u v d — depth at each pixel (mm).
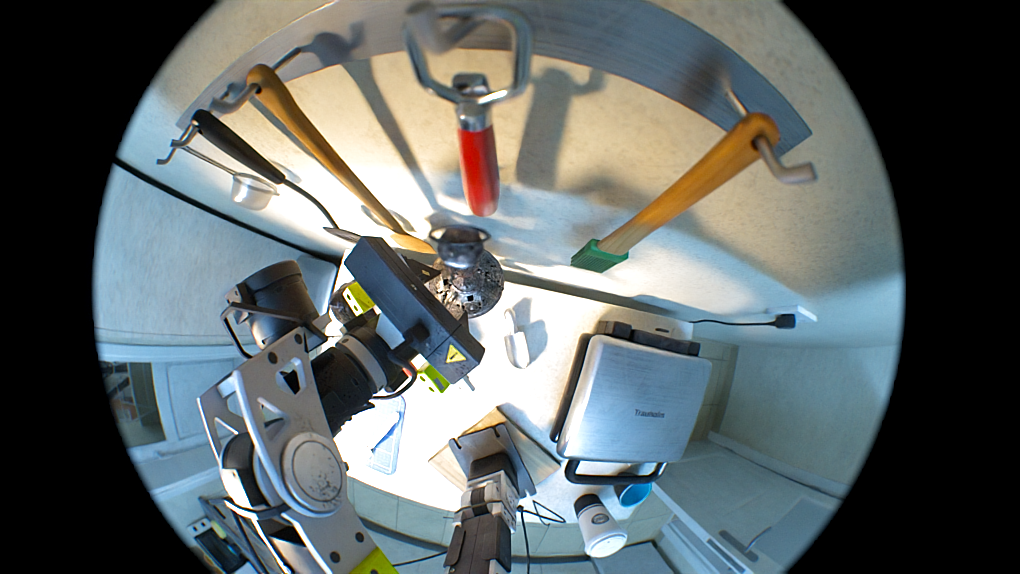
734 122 57
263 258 697
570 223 237
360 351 165
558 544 1021
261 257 684
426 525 1048
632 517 1042
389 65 81
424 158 171
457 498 433
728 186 103
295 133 84
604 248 173
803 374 531
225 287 516
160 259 205
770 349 842
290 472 56
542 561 959
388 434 452
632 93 77
